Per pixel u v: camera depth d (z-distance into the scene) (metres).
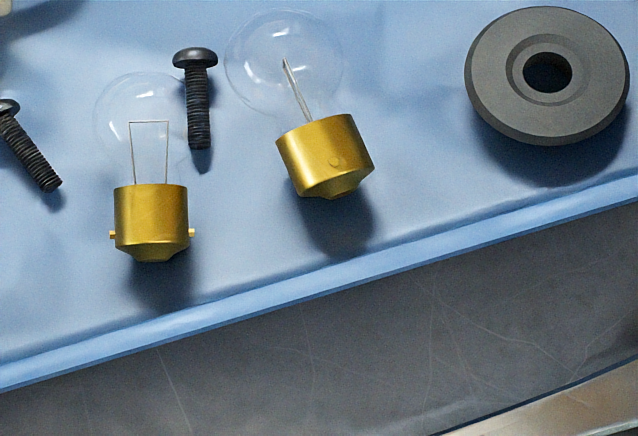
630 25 0.362
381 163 0.352
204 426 0.336
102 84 0.358
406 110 0.356
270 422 0.336
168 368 0.340
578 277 0.346
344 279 0.315
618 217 0.350
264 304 0.314
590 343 0.341
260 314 0.317
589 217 0.350
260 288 0.315
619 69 0.347
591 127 0.343
